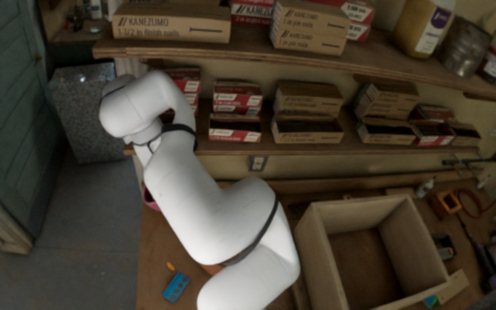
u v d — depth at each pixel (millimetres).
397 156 1218
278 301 864
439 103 988
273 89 838
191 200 324
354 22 546
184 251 946
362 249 1053
